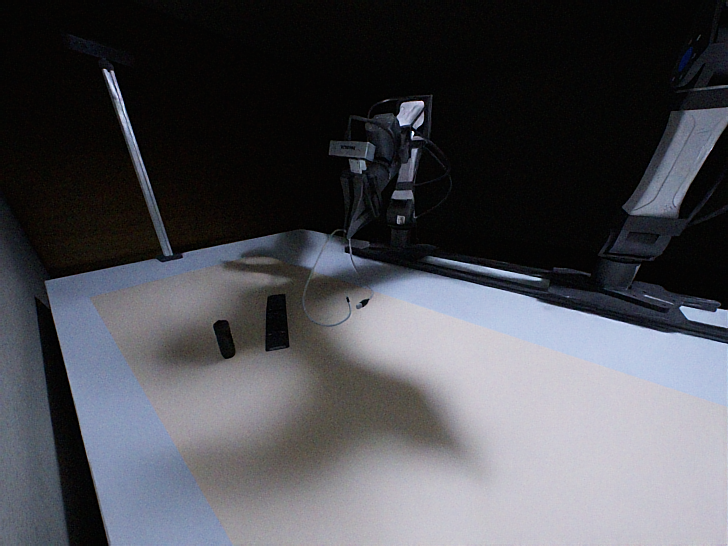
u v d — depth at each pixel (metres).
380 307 0.511
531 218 4.062
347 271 0.702
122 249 2.504
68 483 0.293
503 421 0.276
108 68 0.606
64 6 1.900
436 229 5.111
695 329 0.419
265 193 3.543
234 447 0.250
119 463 0.237
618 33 2.659
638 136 3.114
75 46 0.558
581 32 2.639
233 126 3.010
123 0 2.115
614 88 3.110
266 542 0.186
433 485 0.219
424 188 4.993
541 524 0.195
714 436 0.260
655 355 0.376
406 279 0.648
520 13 2.324
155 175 2.560
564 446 0.250
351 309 0.496
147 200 0.726
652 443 0.253
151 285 0.614
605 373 0.342
